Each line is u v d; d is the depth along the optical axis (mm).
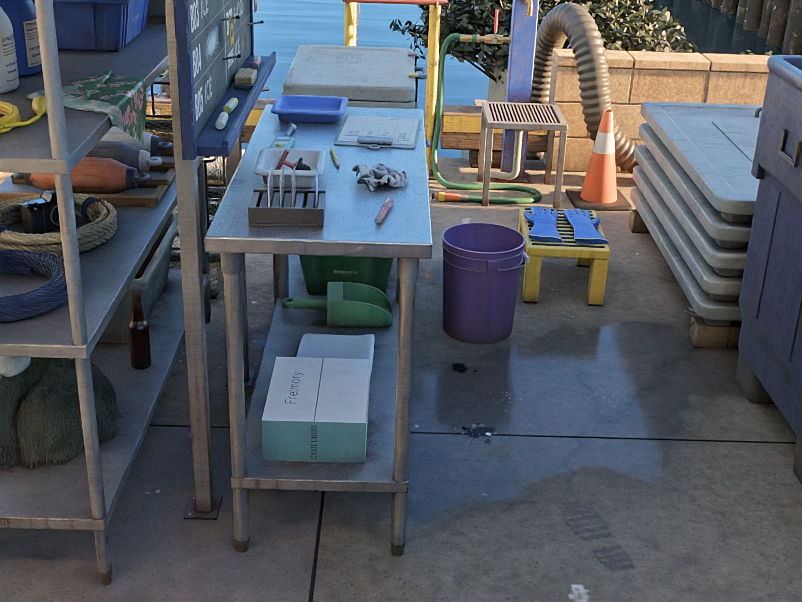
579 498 2980
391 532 2699
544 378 3611
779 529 2880
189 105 2257
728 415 3427
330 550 2734
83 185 3115
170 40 2326
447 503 2938
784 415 3165
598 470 3112
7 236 2717
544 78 5868
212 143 2347
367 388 2795
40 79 2721
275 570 2655
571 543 2794
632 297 4249
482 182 5516
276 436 2653
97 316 2433
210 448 2801
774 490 3048
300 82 3504
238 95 2744
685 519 2907
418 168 2804
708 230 3682
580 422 3356
